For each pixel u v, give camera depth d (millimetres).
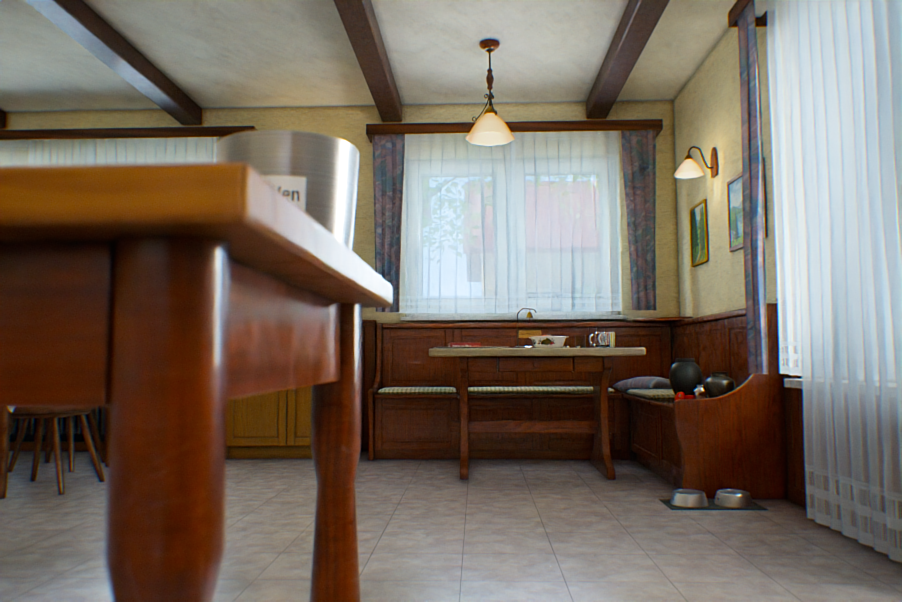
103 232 376
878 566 2487
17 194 354
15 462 5095
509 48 4788
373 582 2334
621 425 5096
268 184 384
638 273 5490
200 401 385
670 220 5695
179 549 373
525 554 2658
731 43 4451
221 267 402
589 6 4219
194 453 380
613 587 2273
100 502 3658
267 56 4898
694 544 2789
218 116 5898
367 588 2274
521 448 5110
